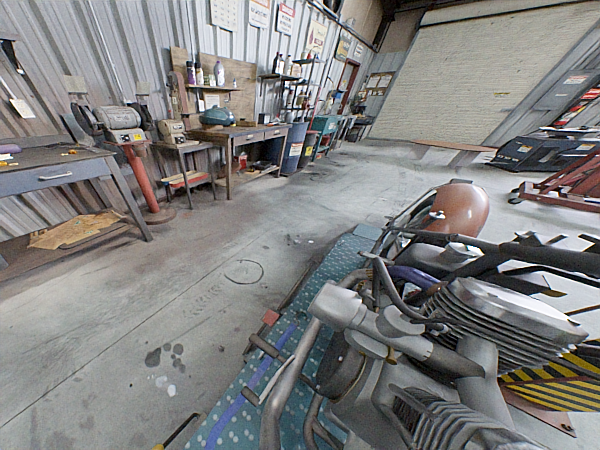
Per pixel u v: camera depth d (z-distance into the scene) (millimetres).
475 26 3915
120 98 1485
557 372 636
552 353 274
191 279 1265
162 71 1597
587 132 2651
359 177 2964
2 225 1354
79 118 1184
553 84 3824
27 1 1007
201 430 577
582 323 1002
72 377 815
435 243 691
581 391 603
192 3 1528
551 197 1941
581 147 2783
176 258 1437
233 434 570
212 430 574
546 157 2856
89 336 958
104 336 958
